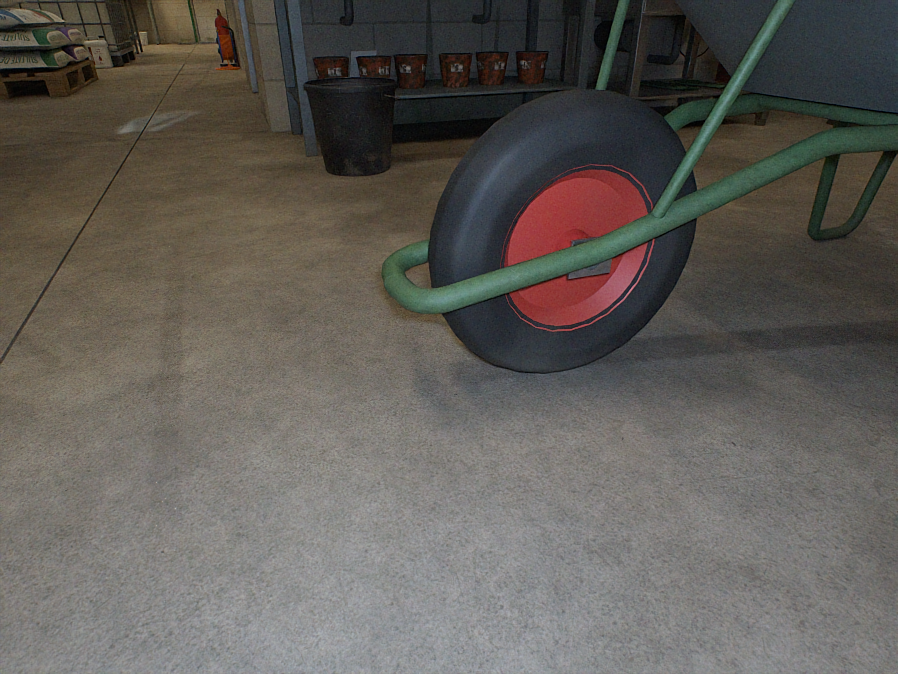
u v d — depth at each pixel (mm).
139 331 943
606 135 640
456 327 723
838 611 495
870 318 962
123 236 1347
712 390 784
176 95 3684
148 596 513
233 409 755
